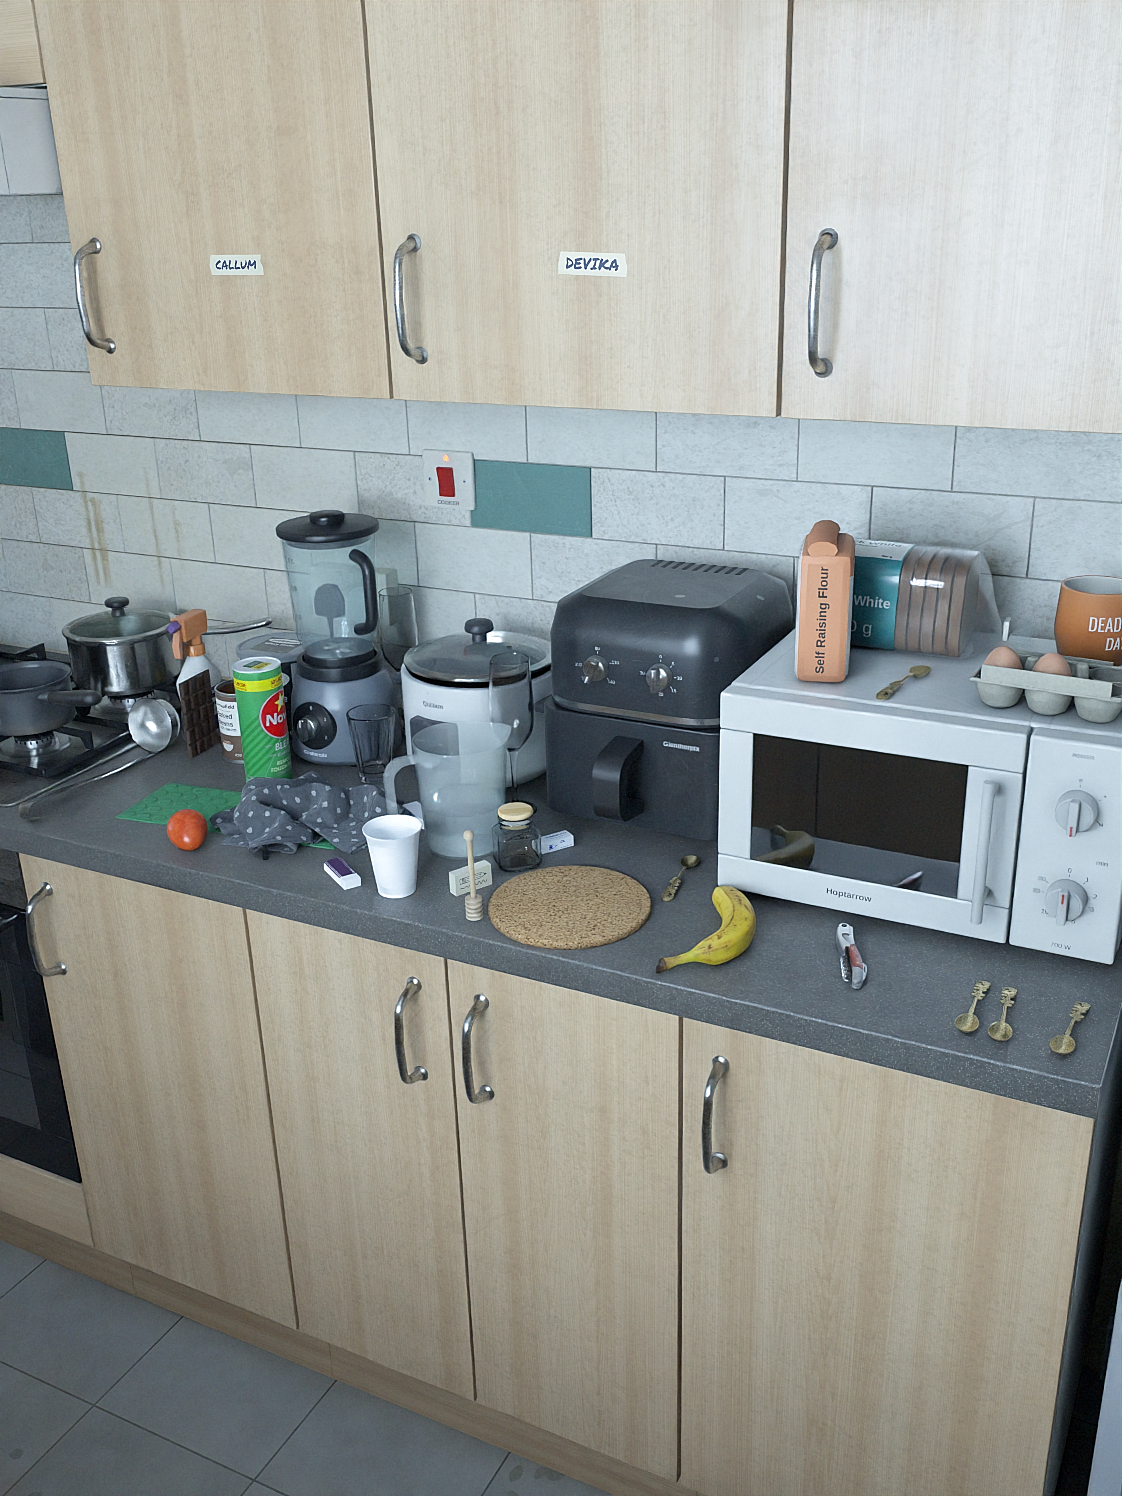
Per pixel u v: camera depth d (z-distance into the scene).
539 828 1.843
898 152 1.371
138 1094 2.025
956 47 1.316
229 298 1.792
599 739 1.754
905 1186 1.469
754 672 1.609
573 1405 1.829
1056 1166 1.379
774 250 1.458
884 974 1.483
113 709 2.293
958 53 1.317
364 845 1.800
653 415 1.910
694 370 1.543
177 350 1.860
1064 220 1.325
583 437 1.970
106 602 2.255
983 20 1.298
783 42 1.384
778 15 1.377
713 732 1.682
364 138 1.628
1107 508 1.685
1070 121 1.295
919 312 1.414
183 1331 2.258
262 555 2.310
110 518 2.437
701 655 1.654
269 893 1.707
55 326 2.342
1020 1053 1.344
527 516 2.055
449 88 1.559
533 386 1.640
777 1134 1.522
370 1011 1.745
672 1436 1.764
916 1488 1.608
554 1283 1.765
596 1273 1.724
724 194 1.462
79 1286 2.358
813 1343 1.603
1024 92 1.304
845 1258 1.539
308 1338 2.150
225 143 1.715
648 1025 1.551
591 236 1.544
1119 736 1.404
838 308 1.449
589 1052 1.604
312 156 1.667
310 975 1.772
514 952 1.561
